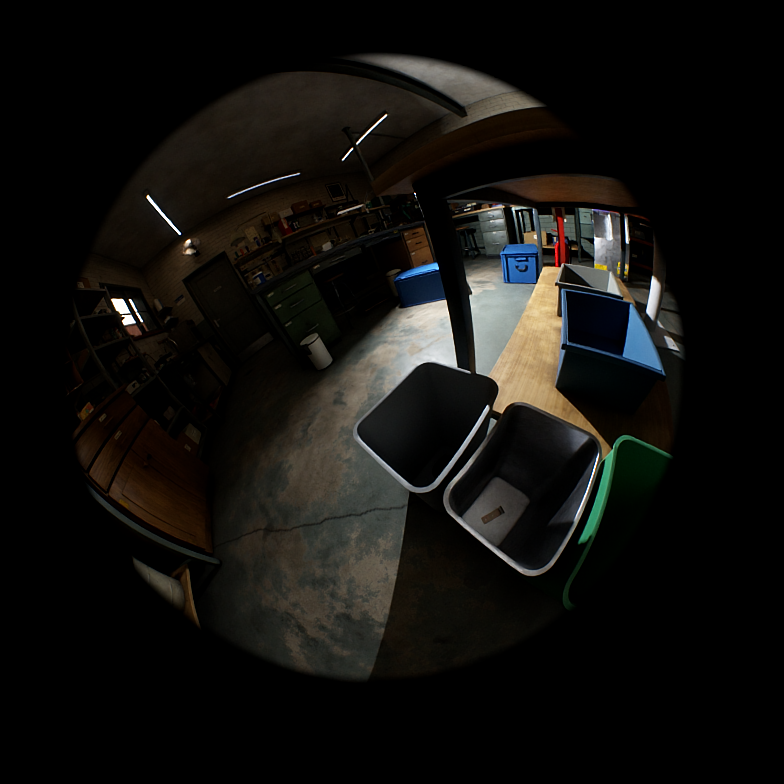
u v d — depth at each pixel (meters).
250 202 2.212
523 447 0.312
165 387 1.000
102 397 0.412
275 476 0.794
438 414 0.531
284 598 0.298
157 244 1.295
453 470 0.261
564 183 0.185
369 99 0.787
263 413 1.341
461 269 0.310
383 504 0.544
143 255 1.164
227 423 1.481
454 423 0.499
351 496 0.606
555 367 0.436
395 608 0.249
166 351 1.585
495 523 0.353
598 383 0.262
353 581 0.345
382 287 3.159
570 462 0.204
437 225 0.261
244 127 0.603
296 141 1.293
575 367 0.307
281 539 0.510
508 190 0.362
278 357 2.354
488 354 0.899
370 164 2.845
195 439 1.131
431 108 1.012
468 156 0.130
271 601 0.281
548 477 0.270
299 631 0.185
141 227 0.731
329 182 2.884
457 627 0.149
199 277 2.232
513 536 0.265
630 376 0.171
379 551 0.414
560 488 0.209
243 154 1.032
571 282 0.633
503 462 0.398
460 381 0.380
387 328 1.644
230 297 2.738
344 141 1.693
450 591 0.250
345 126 1.296
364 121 1.263
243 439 1.161
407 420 0.458
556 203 0.627
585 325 0.435
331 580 0.356
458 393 0.409
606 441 0.206
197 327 2.423
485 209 1.881
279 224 1.546
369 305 2.263
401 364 1.142
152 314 1.559
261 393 1.666
